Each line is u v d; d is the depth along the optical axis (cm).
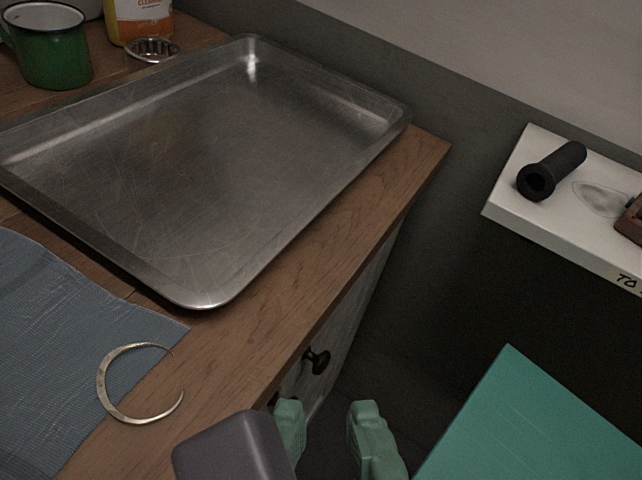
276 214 50.0
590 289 72.0
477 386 49.1
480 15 58.2
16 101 54.6
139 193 47.8
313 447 120.4
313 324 41.6
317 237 49.4
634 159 58.4
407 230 84.3
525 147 57.0
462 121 67.2
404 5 62.2
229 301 37.7
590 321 75.3
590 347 78.2
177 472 11.3
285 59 72.1
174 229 45.4
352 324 89.6
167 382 35.1
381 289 97.2
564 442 46.6
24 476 28.9
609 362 77.9
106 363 34.1
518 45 57.9
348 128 65.4
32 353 34.3
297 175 55.5
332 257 47.8
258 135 59.6
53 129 49.9
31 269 39.2
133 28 66.6
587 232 47.0
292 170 56.0
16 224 42.3
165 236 44.5
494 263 78.5
